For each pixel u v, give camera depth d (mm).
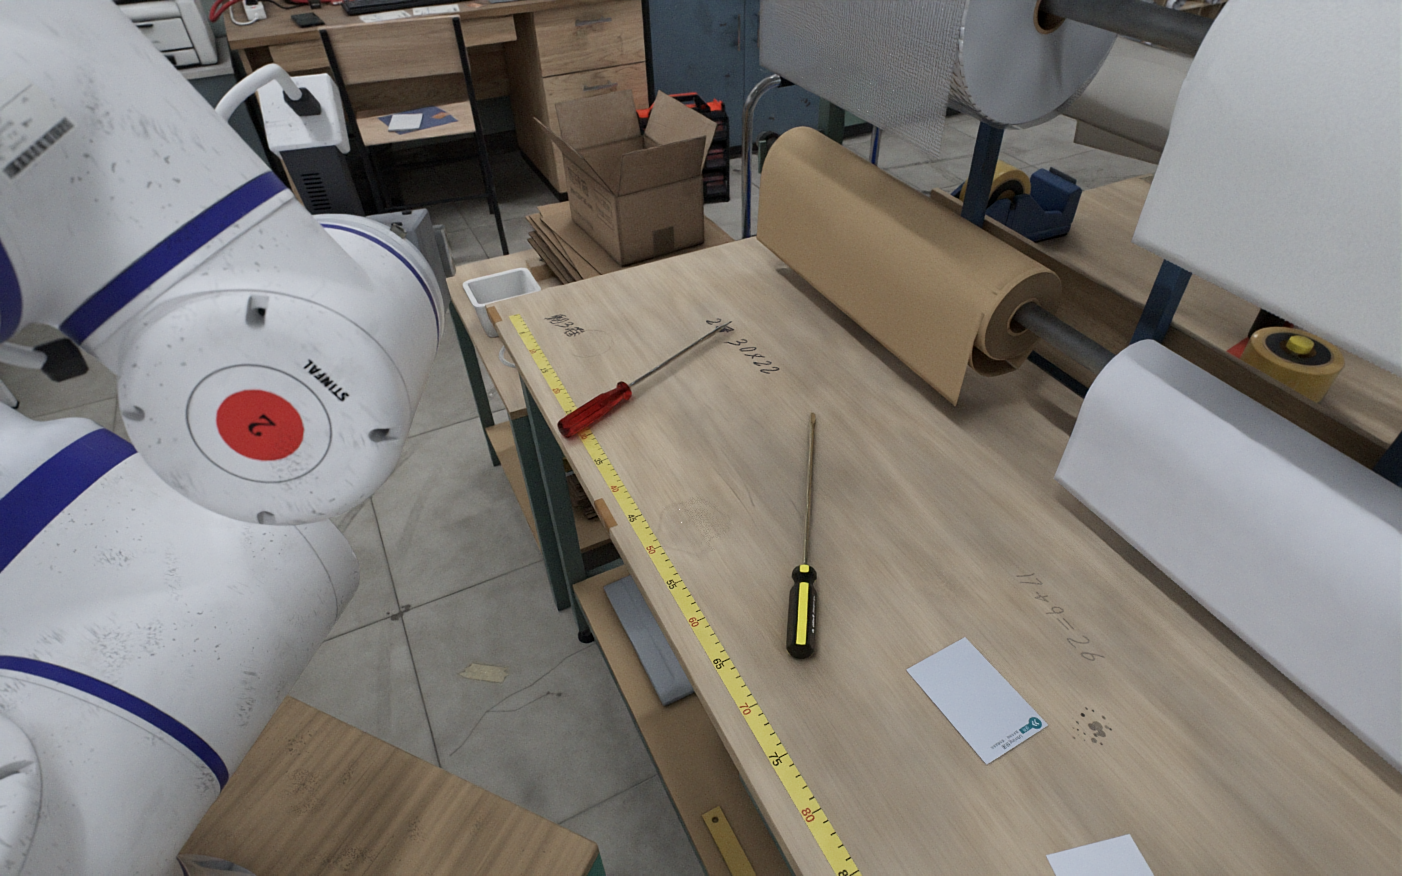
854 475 863
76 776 413
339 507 319
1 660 439
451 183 3433
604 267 1453
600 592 1501
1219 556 648
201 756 468
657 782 1429
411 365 336
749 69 3359
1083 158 3555
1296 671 619
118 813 423
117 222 265
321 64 2559
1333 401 948
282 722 712
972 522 808
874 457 884
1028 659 686
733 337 1069
